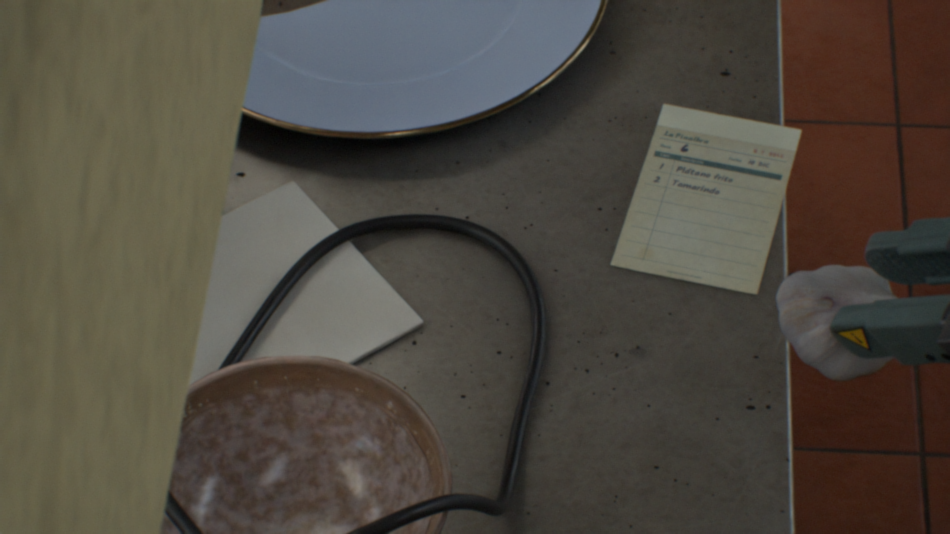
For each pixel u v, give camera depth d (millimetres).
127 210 264
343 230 1222
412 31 1330
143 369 277
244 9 341
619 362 1175
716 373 1169
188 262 304
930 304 991
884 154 2785
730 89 1306
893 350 1018
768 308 1198
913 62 2891
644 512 1113
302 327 1188
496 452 1138
